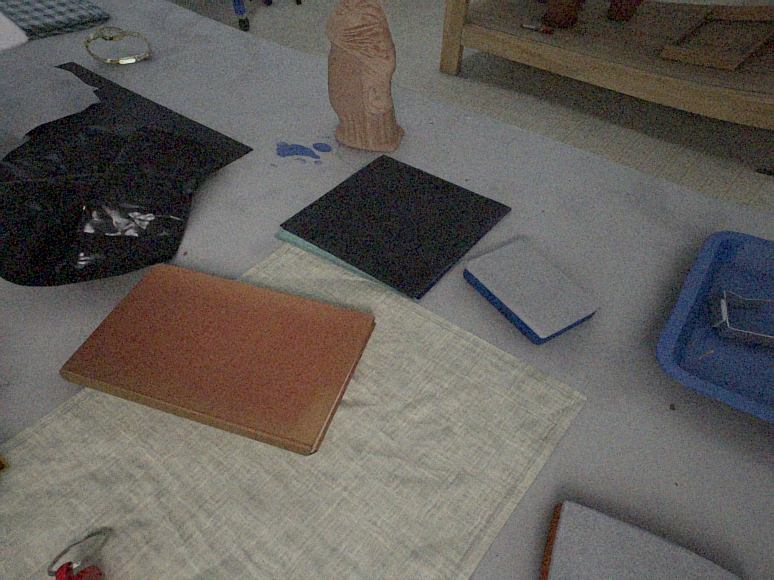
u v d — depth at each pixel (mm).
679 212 525
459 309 444
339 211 521
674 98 1609
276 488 344
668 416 377
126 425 374
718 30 1750
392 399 387
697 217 520
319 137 618
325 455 359
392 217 515
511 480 347
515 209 530
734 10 1770
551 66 1777
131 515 334
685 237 501
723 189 1593
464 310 443
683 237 501
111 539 326
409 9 2519
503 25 1858
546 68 1795
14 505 342
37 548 327
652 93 1637
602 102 1936
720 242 458
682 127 1821
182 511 334
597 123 1841
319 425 348
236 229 513
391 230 502
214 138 613
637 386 394
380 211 521
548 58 1760
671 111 1890
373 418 377
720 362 403
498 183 558
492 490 342
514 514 333
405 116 647
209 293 426
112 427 373
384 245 489
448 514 333
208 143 606
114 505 338
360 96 532
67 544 326
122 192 487
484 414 379
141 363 381
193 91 692
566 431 370
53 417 379
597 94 1975
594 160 584
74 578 299
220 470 352
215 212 530
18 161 535
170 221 504
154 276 439
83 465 355
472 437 367
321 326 402
